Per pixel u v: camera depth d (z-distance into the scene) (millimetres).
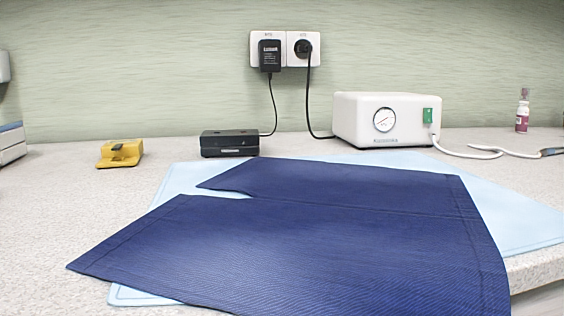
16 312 157
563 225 252
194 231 262
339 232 259
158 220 282
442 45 781
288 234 257
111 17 648
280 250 233
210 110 728
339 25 731
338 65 751
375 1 731
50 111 668
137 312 171
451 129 799
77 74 662
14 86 639
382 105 546
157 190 367
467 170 439
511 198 323
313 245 239
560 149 525
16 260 211
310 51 635
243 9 691
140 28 664
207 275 201
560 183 370
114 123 699
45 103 662
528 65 836
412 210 298
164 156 537
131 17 656
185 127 727
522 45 819
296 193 348
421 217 282
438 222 270
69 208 315
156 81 695
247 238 251
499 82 831
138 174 436
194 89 712
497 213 288
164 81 698
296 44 704
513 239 237
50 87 656
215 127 738
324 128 779
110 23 650
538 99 867
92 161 509
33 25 619
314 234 256
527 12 800
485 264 204
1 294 170
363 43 749
